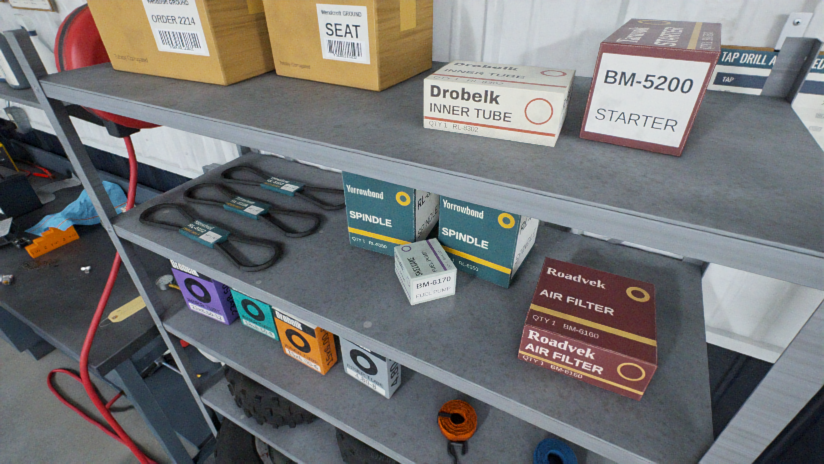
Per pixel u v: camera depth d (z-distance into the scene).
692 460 0.481
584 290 0.616
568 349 0.552
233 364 0.998
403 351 0.619
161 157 1.578
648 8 0.640
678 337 0.633
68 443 1.777
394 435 0.835
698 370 0.584
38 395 1.974
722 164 0.416
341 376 0.953
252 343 1.037
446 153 0.448
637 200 0.359
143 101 0.624
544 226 0.892
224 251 0.814
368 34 0.605
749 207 0.347
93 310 1.253
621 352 0.521
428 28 0.719
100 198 0.916
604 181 0.389
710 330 0.840
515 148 0.456
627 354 0.518
